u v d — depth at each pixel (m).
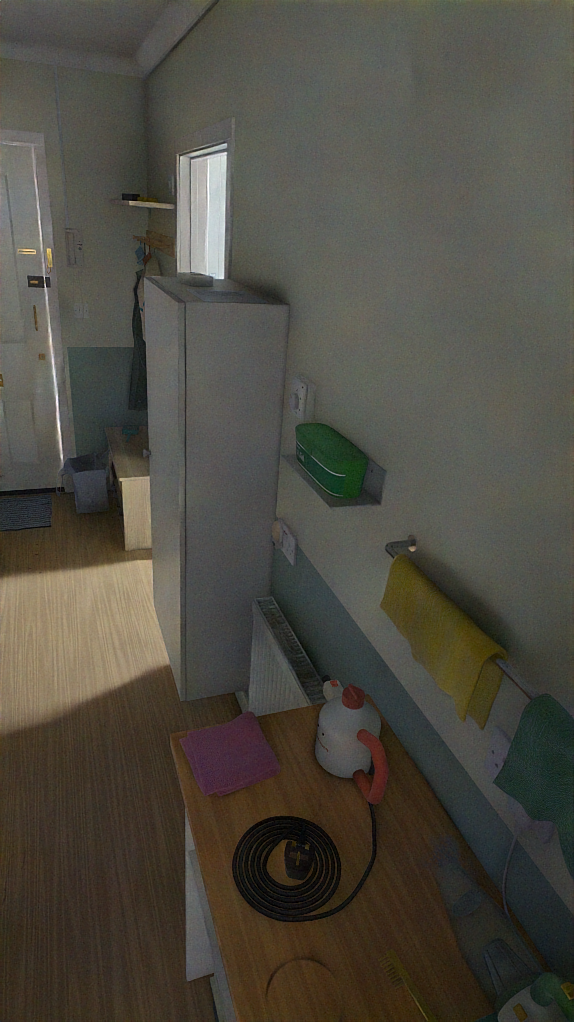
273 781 1.165
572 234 0.750
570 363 0.771
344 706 1.167
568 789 0.751
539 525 0.847
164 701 2.536
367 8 1.148
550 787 0.760
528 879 0.935
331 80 1.309
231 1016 1.115
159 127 3.120
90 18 2.636
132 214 3.672
